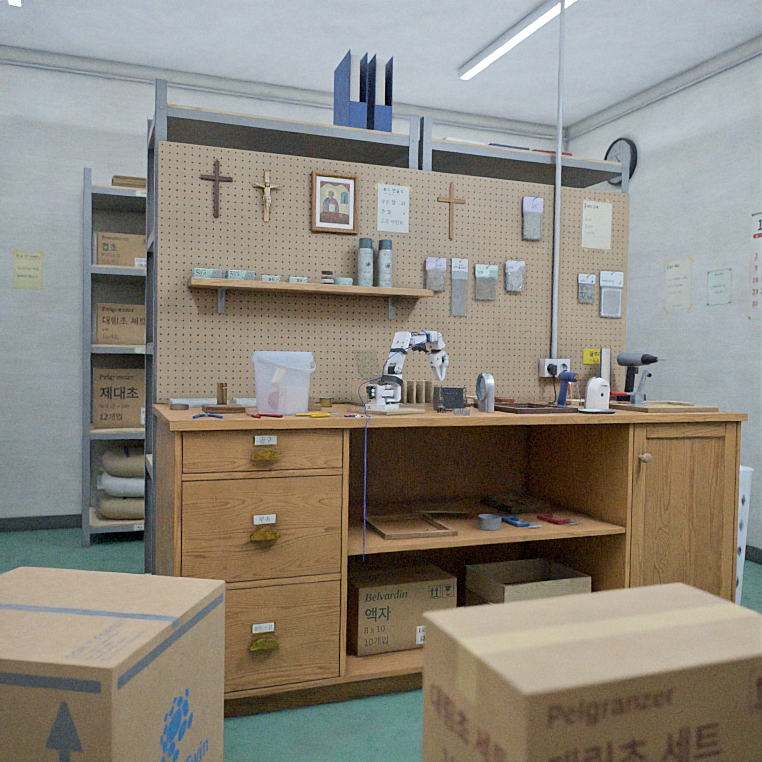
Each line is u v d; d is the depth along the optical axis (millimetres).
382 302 2971
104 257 4189
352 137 2927
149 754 1404
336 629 2250
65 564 3722
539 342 3230
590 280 3298
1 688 1298
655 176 4717
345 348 2924
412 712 2235
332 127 2899
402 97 5014
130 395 4236
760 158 3972
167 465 2268
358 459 2948
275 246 2813
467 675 901
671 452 2681
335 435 2227
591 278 3299
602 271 3321
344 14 3812
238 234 2763
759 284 3972
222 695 1766
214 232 2732
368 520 2573
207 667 1671
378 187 2946
